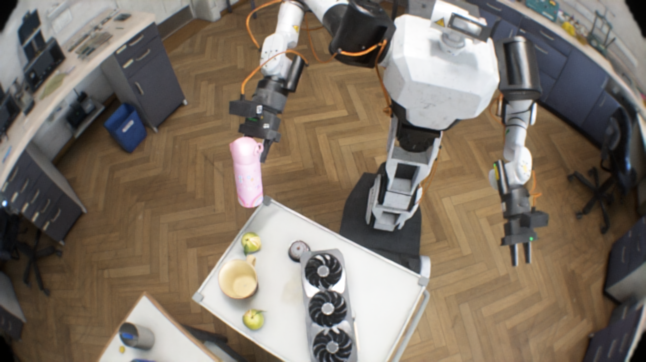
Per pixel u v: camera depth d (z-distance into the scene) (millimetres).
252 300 851
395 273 886
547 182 2022
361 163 2134
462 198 1975
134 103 2120
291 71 761
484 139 2241
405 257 1568
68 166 2211
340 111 2391
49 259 1728
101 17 1869
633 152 1743
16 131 1209
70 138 2304
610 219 1803
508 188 733
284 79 780
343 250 929
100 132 2401
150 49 1849
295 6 778
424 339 1520
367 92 2503
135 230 1889
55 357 1290
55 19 1478
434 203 1962
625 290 1222
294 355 768
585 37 1771
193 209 1972
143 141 2305
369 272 891
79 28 1814
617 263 1379
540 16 1825
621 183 1368
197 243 1847
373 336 791
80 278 1677
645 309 616
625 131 1162
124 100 2264
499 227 1852
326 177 2081
